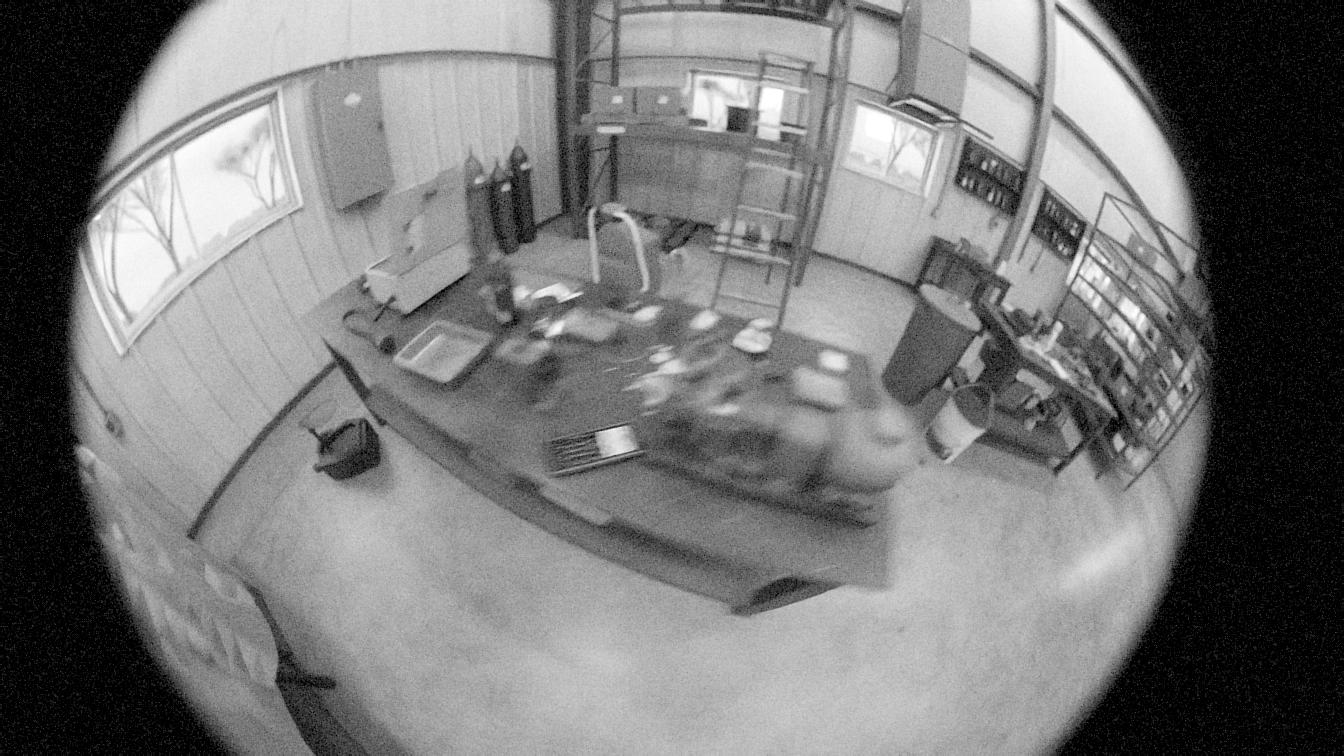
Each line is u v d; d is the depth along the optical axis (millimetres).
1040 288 2216
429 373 728
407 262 900
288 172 1116
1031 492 1128
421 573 1030
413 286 974
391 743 365
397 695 566
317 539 978
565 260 3304
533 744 560
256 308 1161
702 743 598
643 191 4271
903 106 2147
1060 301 2035
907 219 2975
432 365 815
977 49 1066
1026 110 1143
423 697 603
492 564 1130
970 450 1521
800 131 1624
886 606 927
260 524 874
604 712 706
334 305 1091
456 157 2484
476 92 2274
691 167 3802
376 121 1428
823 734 538
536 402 729
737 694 752
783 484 559
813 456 507
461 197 973
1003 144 1679
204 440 758
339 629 688
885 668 697
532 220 3551
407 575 1005
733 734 616
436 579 1027
